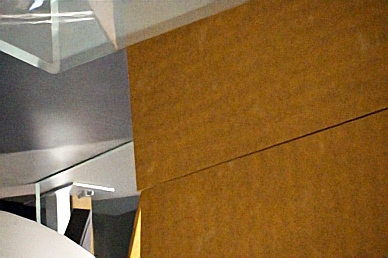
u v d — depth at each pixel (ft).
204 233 1.351
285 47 1.336
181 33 1.509
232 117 1.381
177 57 1.502
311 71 1.291
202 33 1.472
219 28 1.446
